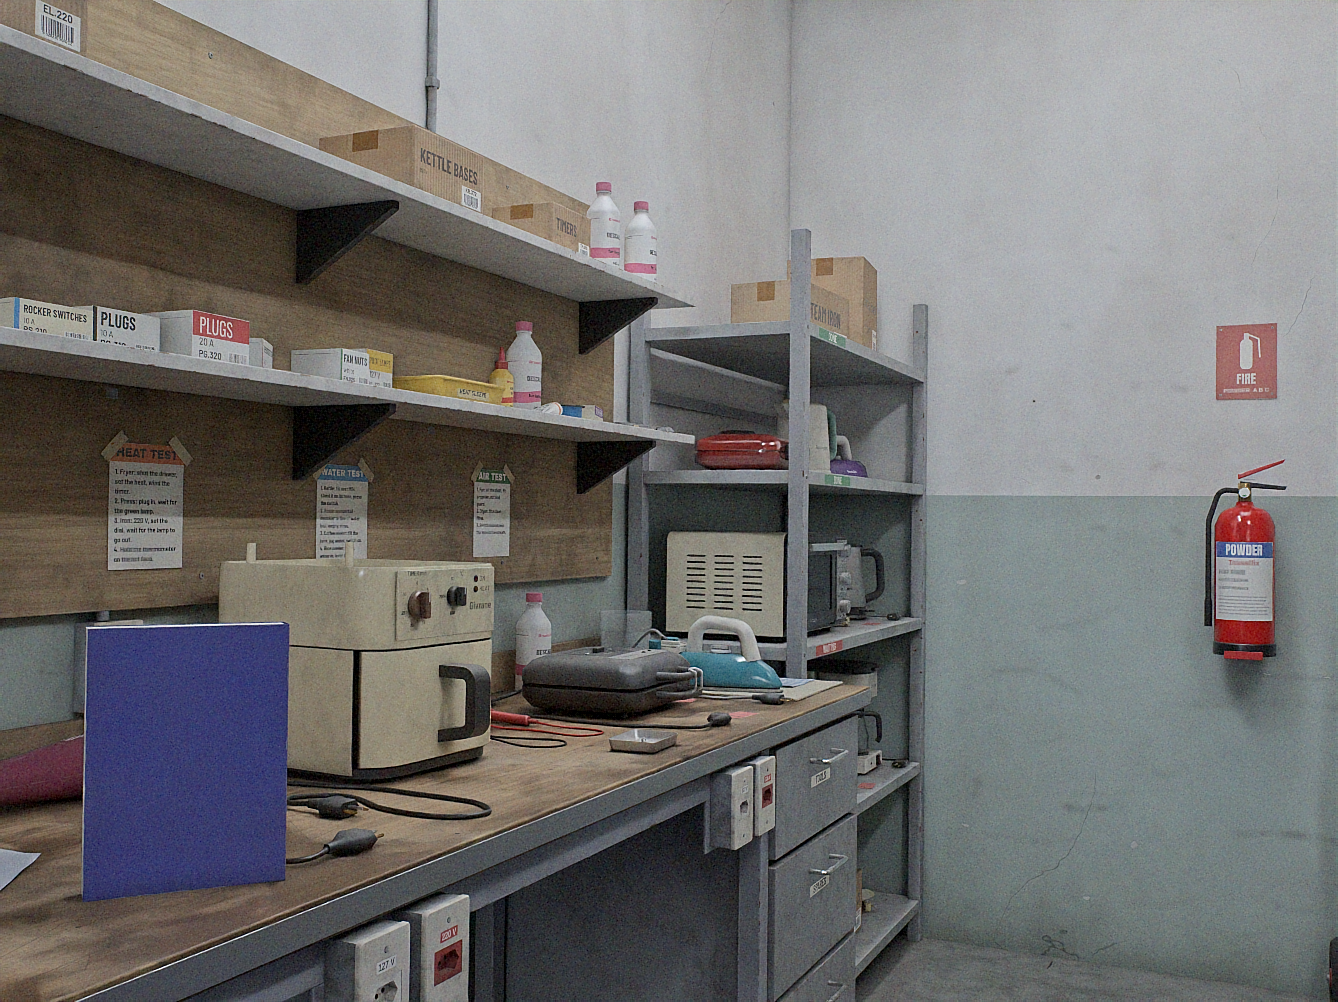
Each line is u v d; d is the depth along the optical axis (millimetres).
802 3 4053
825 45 4018
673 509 3287
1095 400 3660
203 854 1167
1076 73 3700
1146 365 3605
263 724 1191
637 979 2321
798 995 2327
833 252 3994
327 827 1405
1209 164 3547
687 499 3364
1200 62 3562
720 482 2936
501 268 2438
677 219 3301
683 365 3338
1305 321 3440
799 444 2857
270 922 1088
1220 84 3539
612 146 2978
